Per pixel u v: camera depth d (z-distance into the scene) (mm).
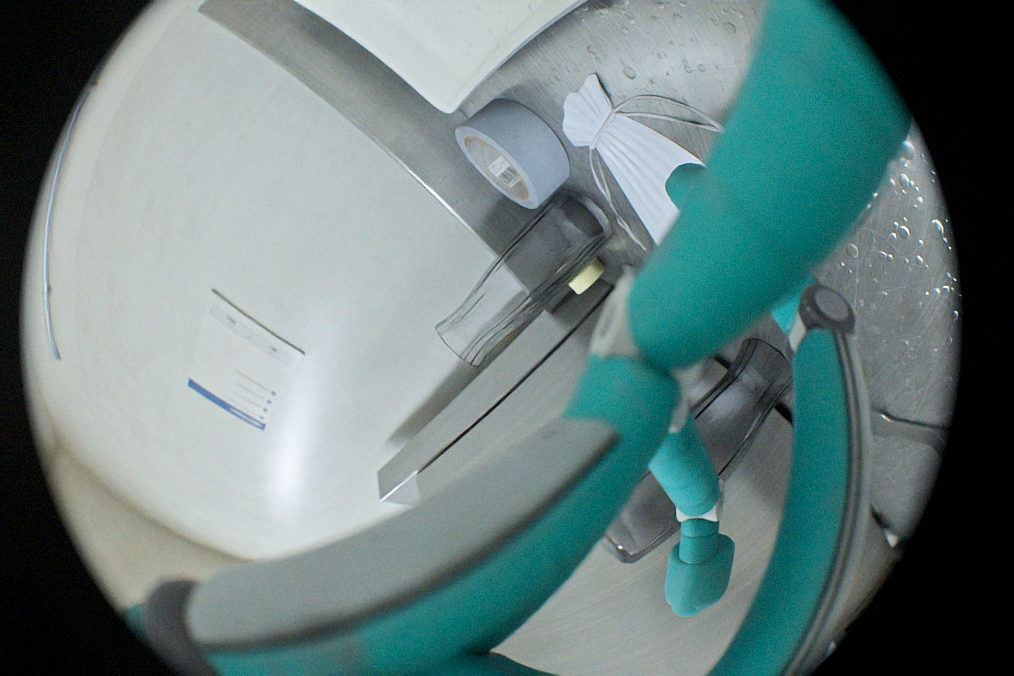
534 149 188
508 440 381
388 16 120
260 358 376
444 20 114
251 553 698
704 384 240
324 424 495
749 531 123
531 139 184
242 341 349
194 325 295
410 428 581
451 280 449
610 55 81
